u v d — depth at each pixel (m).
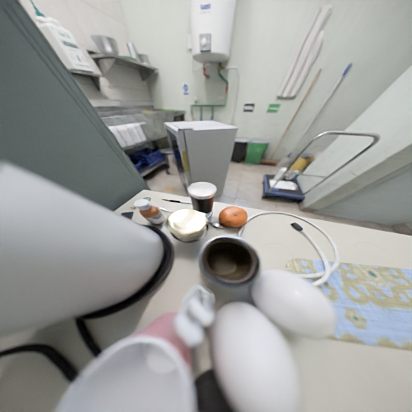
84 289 0.079
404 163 0.660
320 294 0.100
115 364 0.093
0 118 0.136
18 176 0.059
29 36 0.137
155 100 1.836
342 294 0.166
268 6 1.008
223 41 1.056
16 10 0.126
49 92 0.162
